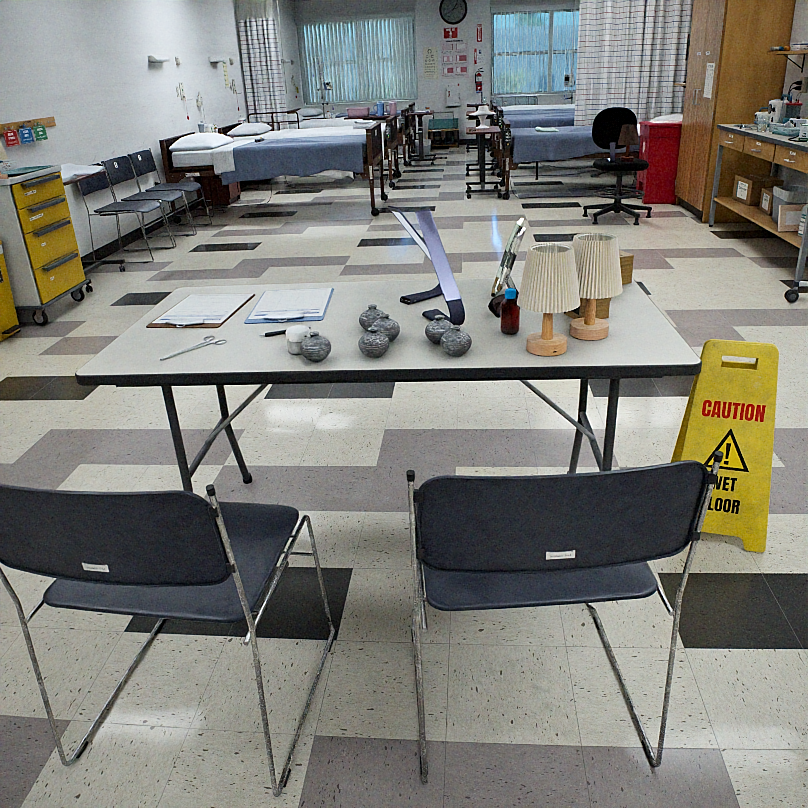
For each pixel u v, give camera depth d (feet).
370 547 7.352
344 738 5.239
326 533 7.611
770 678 5.510
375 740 5.211
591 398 10.284
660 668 5.682
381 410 10.268
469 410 10.127
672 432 9.243
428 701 5.516
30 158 16.732
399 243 19.869
